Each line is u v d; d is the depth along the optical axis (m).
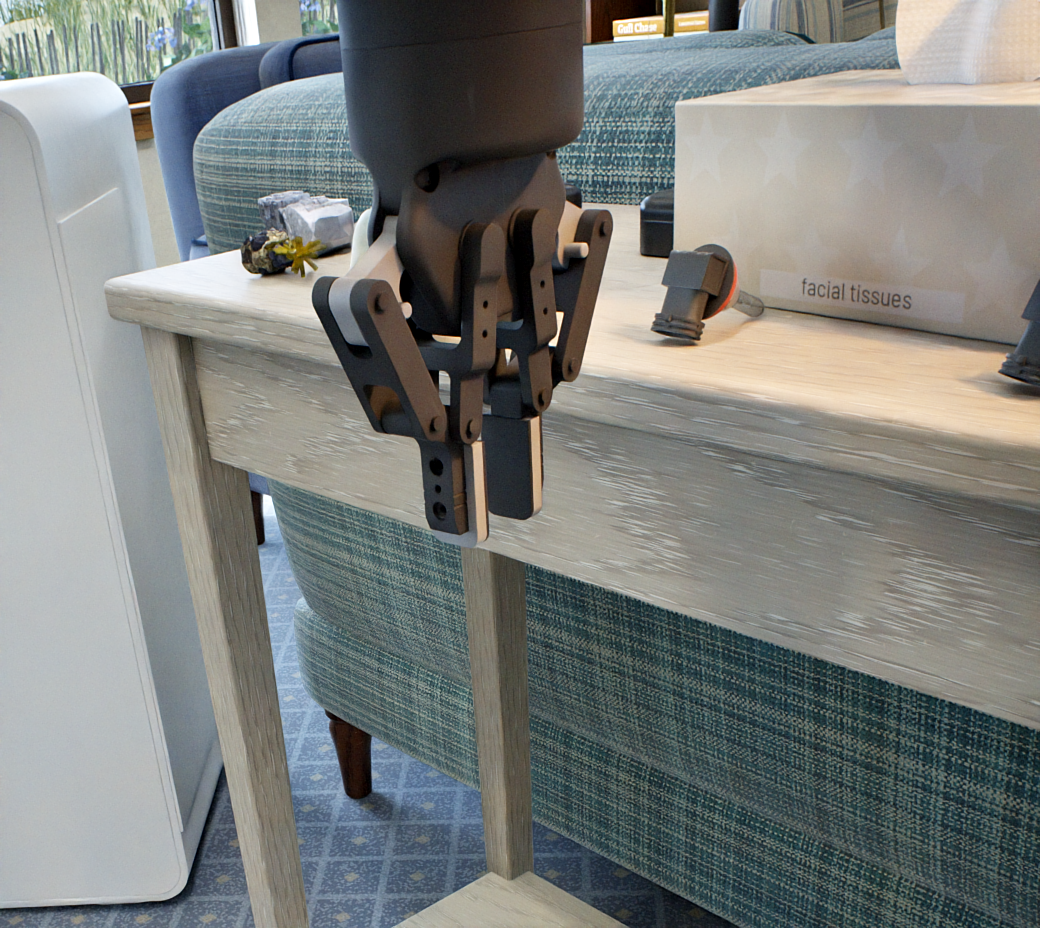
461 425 0.452
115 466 1.365
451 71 0.390
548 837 1.677
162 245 3.776
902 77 0.616
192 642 1.663
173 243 3.794
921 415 0.465
